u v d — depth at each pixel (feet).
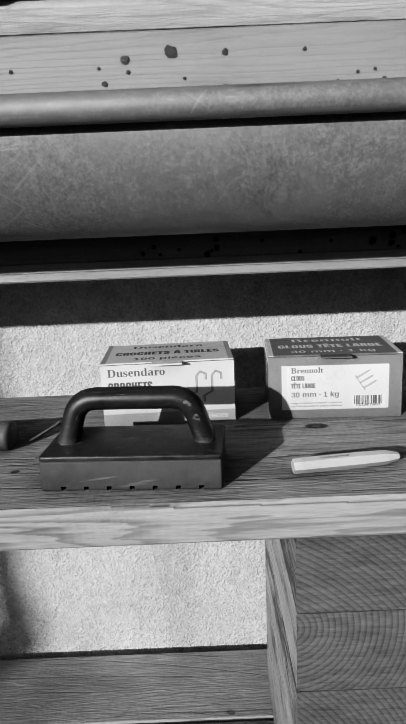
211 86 1.136
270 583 2.525
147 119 1.153
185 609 3.092
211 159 1.229
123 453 1.675
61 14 1.679
